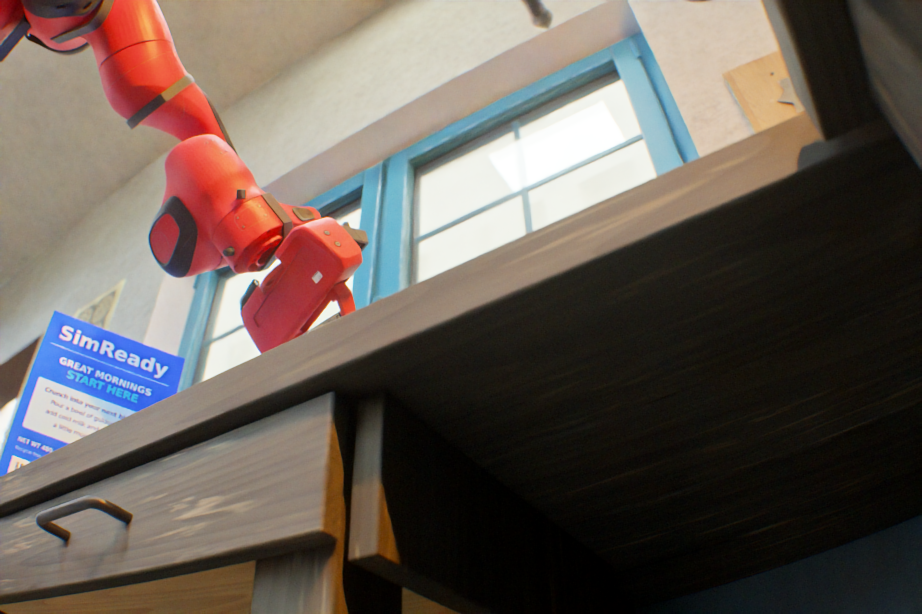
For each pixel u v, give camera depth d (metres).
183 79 0.886
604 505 0.612
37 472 0.625
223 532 0.442
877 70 0.268
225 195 0.818
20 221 3.275
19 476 0.647
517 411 0.497
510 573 0.520
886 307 0.426
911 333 0.448
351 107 2.169
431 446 0.494
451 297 0.437
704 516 0.644
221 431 0.514
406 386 0.473
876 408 0.519
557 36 1.833
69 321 0.949
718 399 0.495
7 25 0.802
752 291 0.412
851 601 0.706
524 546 0.558
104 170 3.078
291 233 0.780
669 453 0.549
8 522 0.632
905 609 0.661
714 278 0.403
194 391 0.537
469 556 0.479
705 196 0.373
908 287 0.412
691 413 0.507
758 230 0.375
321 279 0.787
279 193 2.210
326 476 0.424
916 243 0.382
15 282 3.450
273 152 2.301
